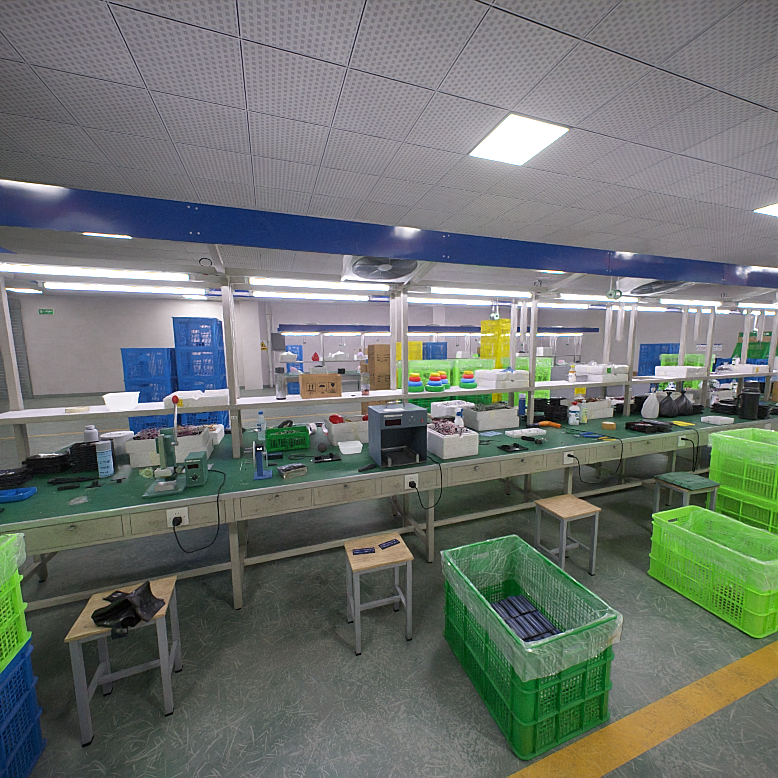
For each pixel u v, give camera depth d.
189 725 1.344
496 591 1.837
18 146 2.878
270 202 3.993
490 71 2.134
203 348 4.223
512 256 1.990
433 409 3.428
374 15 1.769
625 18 1.806
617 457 2.588
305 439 2.434
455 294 3.069
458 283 2.492
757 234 5.400
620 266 2.277
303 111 2.472
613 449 2.564
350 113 2.497
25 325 10.345
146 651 1.674
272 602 1.982
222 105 2.403
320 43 1.927
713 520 2.168
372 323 13.917
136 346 11.329
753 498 2.375
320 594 2.041
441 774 1.181
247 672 1.558
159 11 1.742
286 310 12.758
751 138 2.876
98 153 2.982
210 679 1.527
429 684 1.492
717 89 2.315
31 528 1.445
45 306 10.448
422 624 1.813
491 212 4.360
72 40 1.903
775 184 3.714
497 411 2.930
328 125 2.628
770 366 4.178
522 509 3.074
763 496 2.377
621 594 2.019
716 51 2.019
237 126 2.632
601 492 3.143
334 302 12.731
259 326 12.511
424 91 2.292
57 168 3.223
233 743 1.281
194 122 2.583
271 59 2.030
